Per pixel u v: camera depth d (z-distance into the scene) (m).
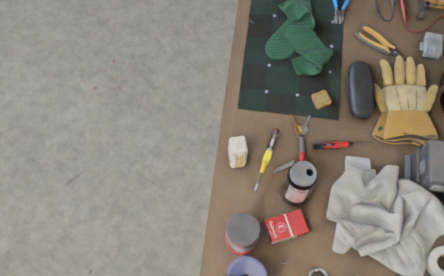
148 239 2.204
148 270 2.156
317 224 1.262
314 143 1.327
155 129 2.394
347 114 1.372
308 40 1.449
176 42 2.569
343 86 1.403
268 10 1.494
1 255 2.178
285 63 1.428
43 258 2.174
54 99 2.451
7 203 2.262
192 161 2.335
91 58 2.534
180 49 2.554
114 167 2.324
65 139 2.375
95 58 2.534
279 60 1.432
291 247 1.241
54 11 2.636
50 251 2.185
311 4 1.502
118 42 2.568
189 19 2.619
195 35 2.584
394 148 1.336
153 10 2.639
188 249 2.189
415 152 1.276
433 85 1.371
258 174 1.310
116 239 2.204
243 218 1.170
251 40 1.456
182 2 2.658
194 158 2.341
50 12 2.634
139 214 2.244
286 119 1.367
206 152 2.352
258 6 1.499
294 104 1.382
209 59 2.533
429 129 1.320
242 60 1.433
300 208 1.277
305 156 1.313
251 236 1.154
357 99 1.345
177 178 2.306
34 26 2.603
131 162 2.333
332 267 1.224
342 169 1.315
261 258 1.232
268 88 1.400
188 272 2.153
